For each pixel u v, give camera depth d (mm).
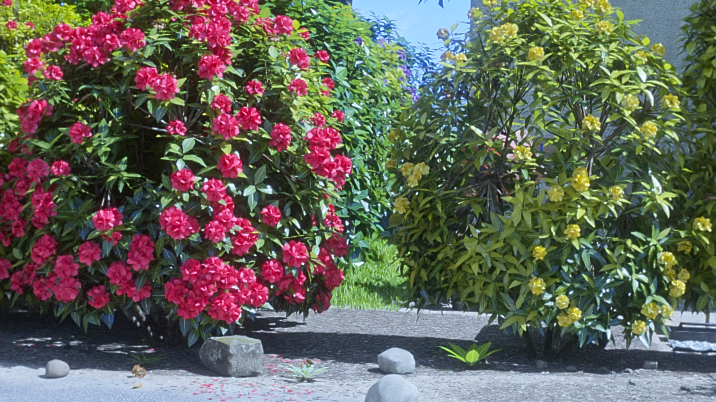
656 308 5765
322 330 7100
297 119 5684
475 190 6158
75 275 5640
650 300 5761
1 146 6638
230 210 5487
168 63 6345
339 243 6203
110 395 4869
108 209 5907
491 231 5901
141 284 5523
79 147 5657
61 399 4751
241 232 5575
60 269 5531
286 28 6190
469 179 6789
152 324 7133
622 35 6094
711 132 6100
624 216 6166
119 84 5892
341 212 8126
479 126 6690
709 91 6339
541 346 6692
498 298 5937
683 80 6212
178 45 6128
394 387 4685
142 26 5923
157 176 6867
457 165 6657
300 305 6189
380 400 4679
